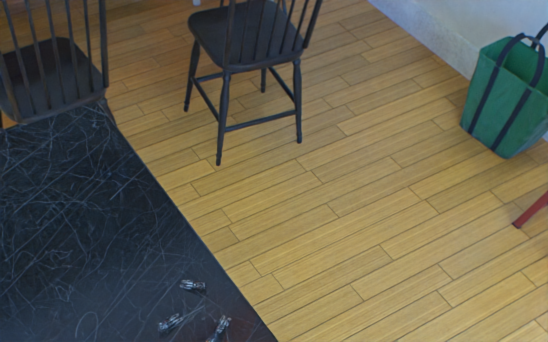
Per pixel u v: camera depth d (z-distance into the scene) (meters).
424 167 2.441
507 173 2.441
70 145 0.942
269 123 2.552
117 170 0.916
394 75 2.768
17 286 0.792
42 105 1.881
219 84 2.683
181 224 0.862
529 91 2.214
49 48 2.043
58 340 0.750
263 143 2.483
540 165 2.474
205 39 2.105
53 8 2.957
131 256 0.827
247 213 2.268
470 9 2.613
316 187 2.356
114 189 0.894
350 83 2.723
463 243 2.227
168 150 2.438
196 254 0.833
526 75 2.408
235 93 2.653
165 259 0.826
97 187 0.895
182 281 0.806
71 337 0.753
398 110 2.632
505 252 2.217
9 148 0.933
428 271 2.149
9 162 0.917
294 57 2.093
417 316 2.041
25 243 0.832
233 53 2.067
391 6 2.982
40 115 1.857
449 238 2.238
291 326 2.000
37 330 0.757
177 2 3.028
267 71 2.748
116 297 0.789
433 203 2.333
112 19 2.925
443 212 2.311
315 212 2.284
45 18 2.909
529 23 2.405
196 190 2.323
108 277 0.806
